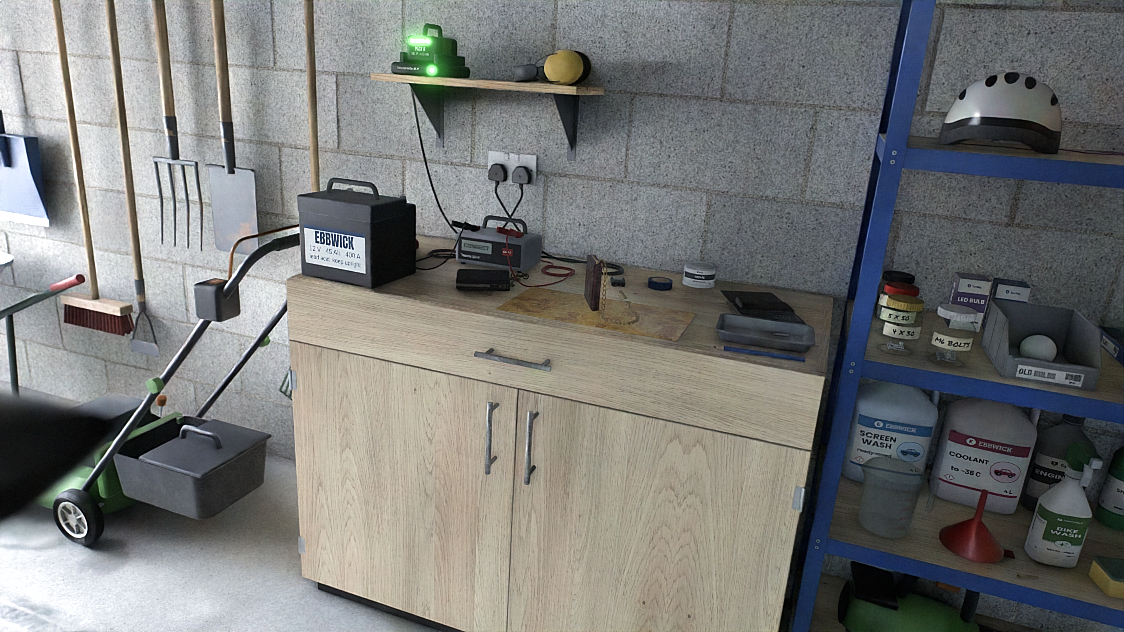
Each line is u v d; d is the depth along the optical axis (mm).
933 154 1288
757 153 1818
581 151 1977
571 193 2020
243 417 2701
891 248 1769
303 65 2211
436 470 1701
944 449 1696
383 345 1660
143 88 2455
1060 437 1635
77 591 1974
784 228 1843
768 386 1368
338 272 1690
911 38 1251
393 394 1687
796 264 1857
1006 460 1633
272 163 2348
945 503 1705
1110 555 1546
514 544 1678
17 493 251
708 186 1882
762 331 1534
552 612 1692
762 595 1489
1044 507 1483
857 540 1542
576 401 1524
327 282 1698
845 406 1457
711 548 1501
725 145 1840
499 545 1695
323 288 1677
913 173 1709
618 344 1453
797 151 1785
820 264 1836
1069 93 1563
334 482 1826
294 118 2273
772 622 1497
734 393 1395
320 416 1784
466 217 2154
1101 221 1603
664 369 1433
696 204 1905
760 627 1510
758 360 1381
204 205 2499
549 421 1558
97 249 2742
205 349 2678
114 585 2004
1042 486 1666
